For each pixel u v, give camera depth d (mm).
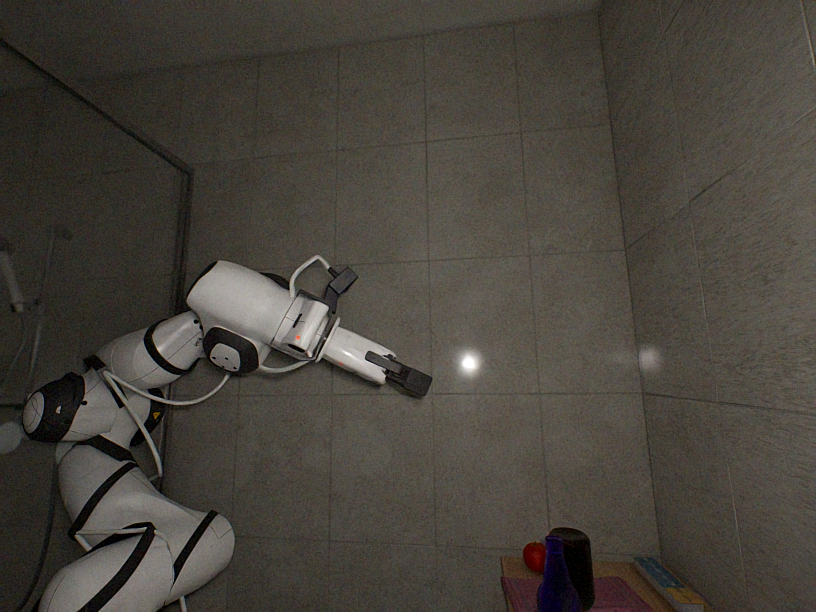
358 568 1046
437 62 1276
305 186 1268
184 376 1214
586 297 1081
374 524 1059
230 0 1170
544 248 1121
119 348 661
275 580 1072
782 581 581
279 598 1062
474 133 1214
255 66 1378
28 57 826
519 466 1032
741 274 641
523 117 1199
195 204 1317
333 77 1324
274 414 1153
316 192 1258
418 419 1090
